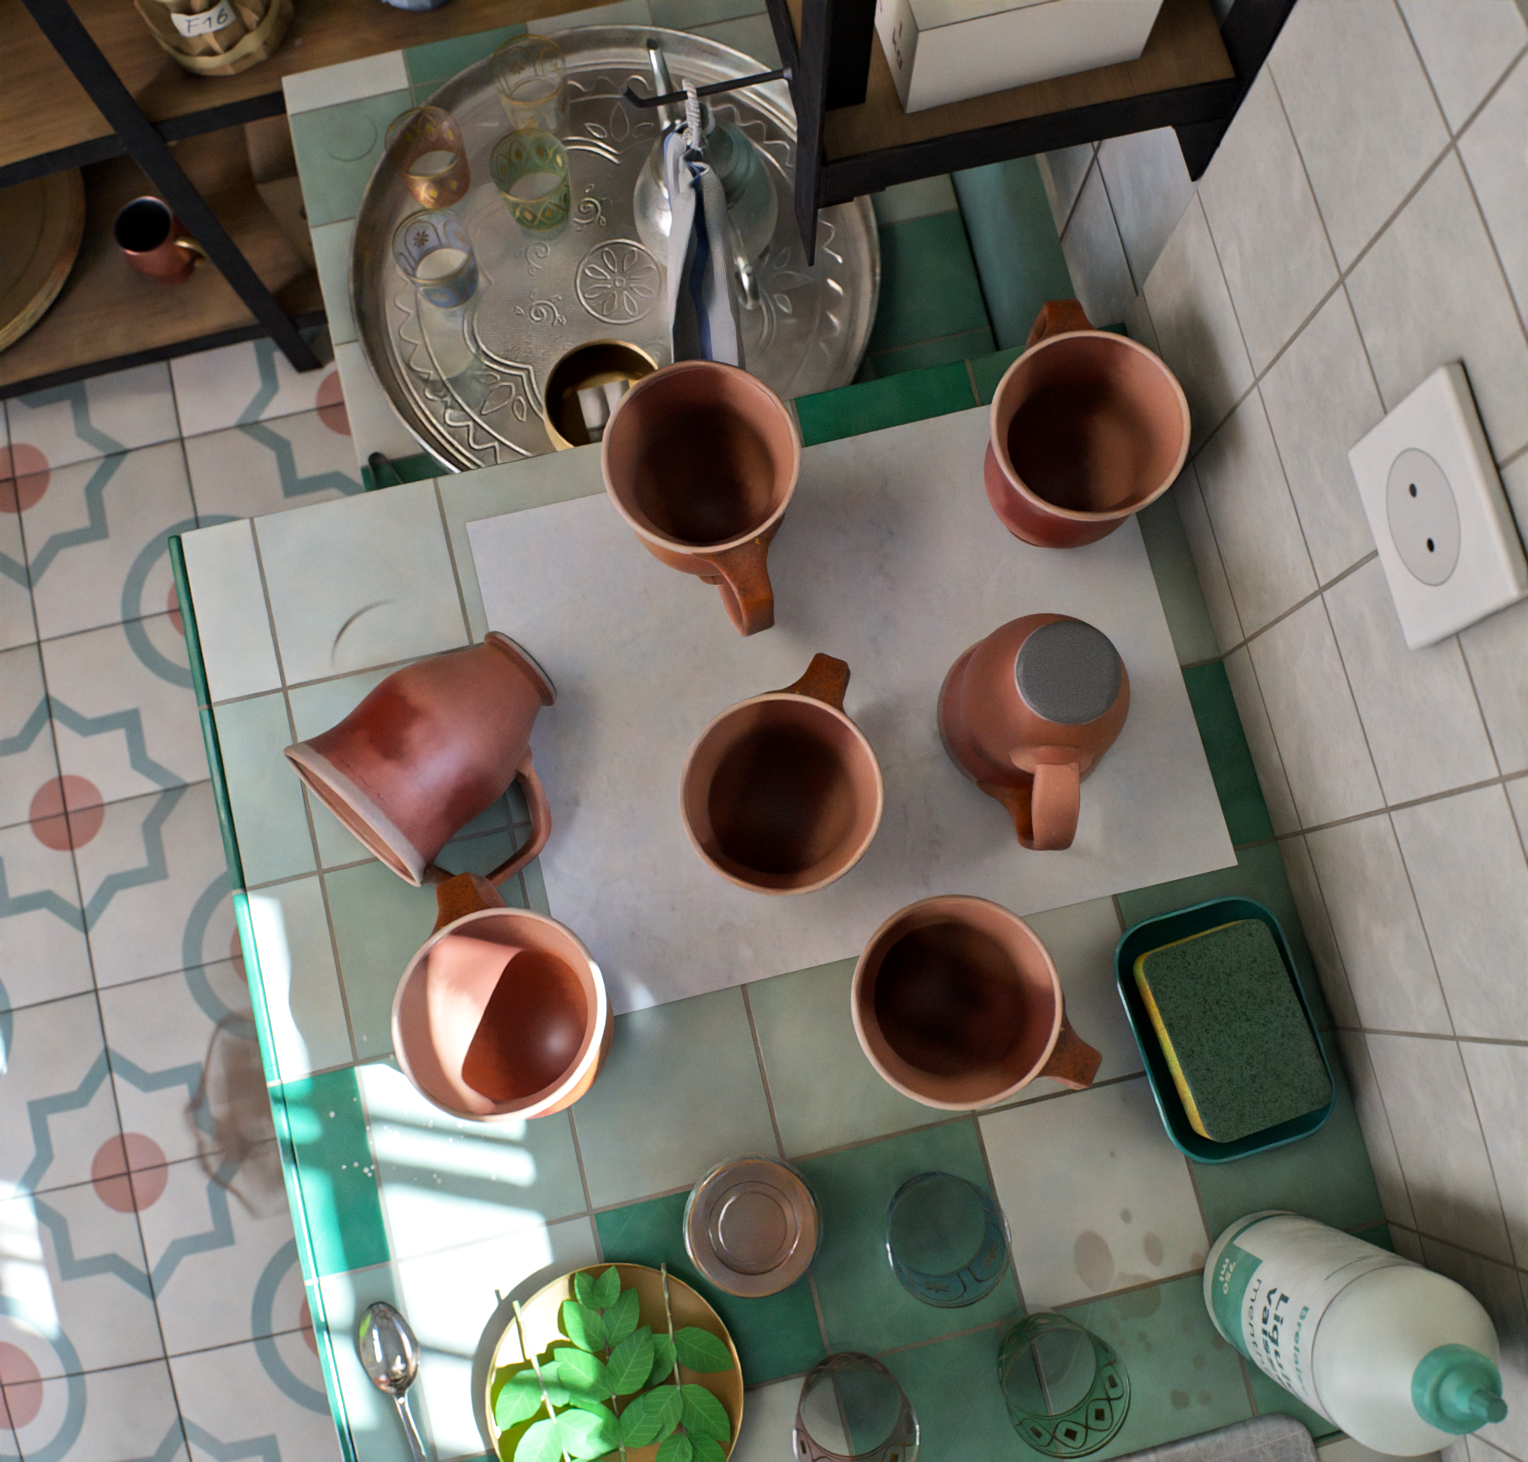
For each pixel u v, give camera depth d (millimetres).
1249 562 717
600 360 1091
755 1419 721
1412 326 521
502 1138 741
